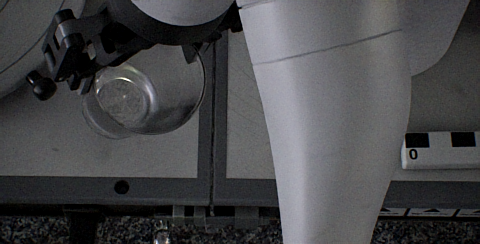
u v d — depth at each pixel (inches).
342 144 17.54
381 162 17.96
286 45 17.48
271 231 60.67
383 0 17.69
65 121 35.11
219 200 34.09
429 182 34.39
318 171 17.71
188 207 35.14
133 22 24.25
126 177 34.34
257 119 35.21
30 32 34.92
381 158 17.92
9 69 34.37
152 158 34.62
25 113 35.21
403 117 18.09
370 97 17.47
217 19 24.25
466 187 34.33
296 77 17.51
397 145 18.19
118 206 35.11
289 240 18.37
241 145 34.84
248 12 17.95
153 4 23.09
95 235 34.97
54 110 35.26
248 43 18.37
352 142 17.55
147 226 60.71
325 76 17.34
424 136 34.35
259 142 34.89
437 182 34.39
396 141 18.09
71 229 34.77
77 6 35.38
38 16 35.16
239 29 28.42
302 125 17.66
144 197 34.07
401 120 18.04
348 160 17.63
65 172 34.40
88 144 34.79
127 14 24.18
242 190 34.21
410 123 35.22
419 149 34.16
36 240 60.31
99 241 60.33
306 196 17.89
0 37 34.83
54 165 34.49
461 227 60.89
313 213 17.90
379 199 18.45
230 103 35.44
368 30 17.41
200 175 34.39
